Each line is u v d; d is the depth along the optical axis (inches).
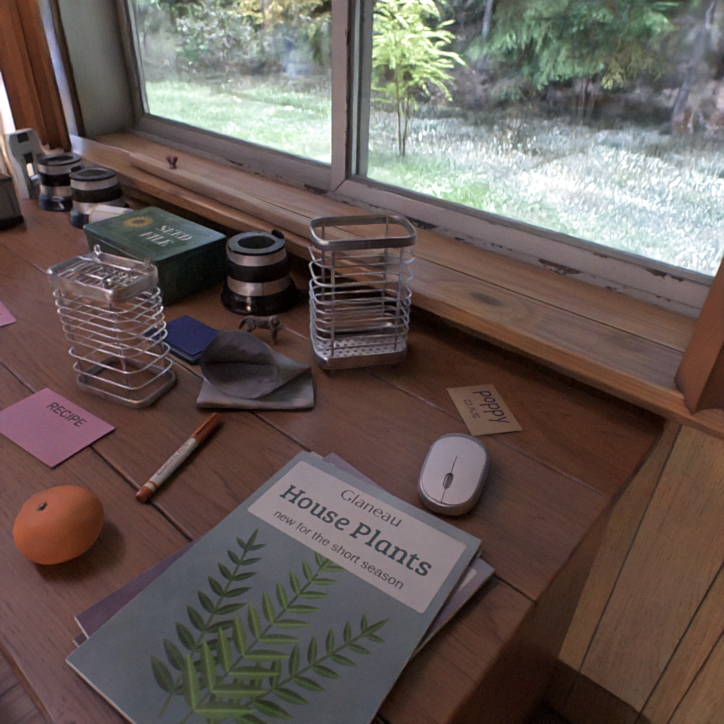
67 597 18.75
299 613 17.85
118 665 16.38
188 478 23.26
